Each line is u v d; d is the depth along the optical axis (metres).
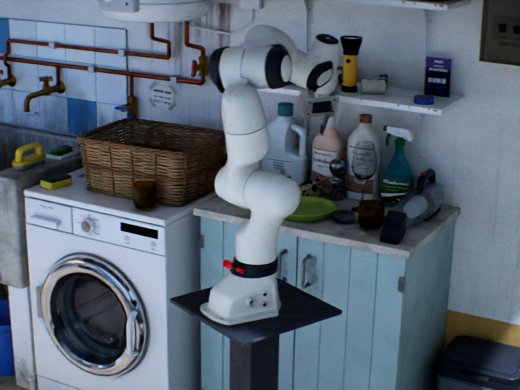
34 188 3.431
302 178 3.437
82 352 3.453
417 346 3.172
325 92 2.966
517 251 3.227
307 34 3.386
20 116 4.139
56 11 3.908
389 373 3.051
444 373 3.176
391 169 3.248
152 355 3.324
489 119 3.156
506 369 3.112
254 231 2.592
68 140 3.979
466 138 3.212
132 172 3.296
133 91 3.798
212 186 3.431
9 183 3.443
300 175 3.429
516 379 3.068
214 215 3.198
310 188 3.316
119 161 3.311
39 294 3.473
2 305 3.995
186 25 3.460
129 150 3.269
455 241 3.328
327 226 3.084
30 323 3.662
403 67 3.255
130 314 3.242
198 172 3.304
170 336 3.288
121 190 3.399
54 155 3.671
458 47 3.143
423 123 3.269
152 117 3.812
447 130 3.238
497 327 3.334
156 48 3.718
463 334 3.405
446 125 3.235
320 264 3.069
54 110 4.036
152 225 3.170
